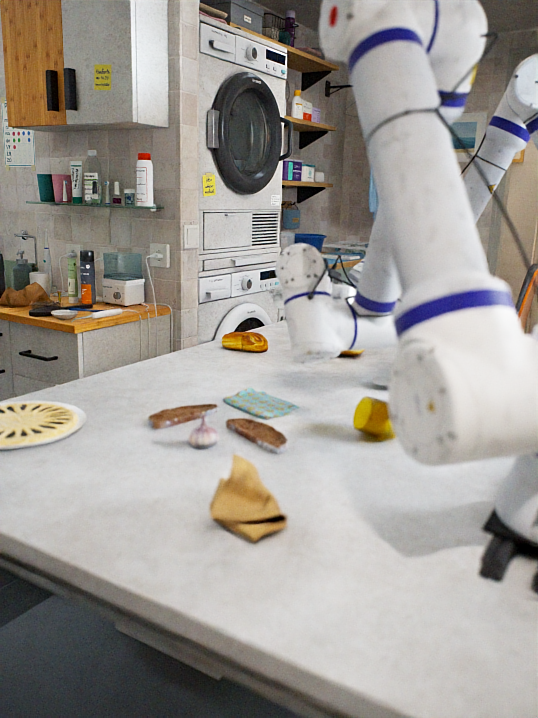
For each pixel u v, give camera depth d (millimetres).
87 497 1053
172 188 2227
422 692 659
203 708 1321
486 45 4075
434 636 743
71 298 2330
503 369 771
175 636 814
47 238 2515
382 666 693
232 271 2645
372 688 662
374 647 722
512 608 799
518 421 770
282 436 1315
